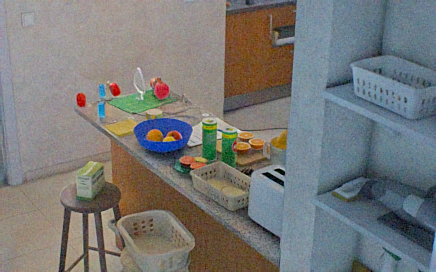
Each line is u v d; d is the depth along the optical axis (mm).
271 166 2745
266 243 2610
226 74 5948
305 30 2127
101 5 4821
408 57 2107
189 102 3846
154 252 3011
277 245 2599
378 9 2119
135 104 3800
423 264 1910
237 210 2822
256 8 5853
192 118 3649
